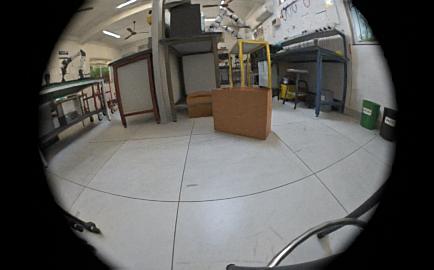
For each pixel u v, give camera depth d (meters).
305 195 0.358
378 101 0.568
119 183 0.463
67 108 1.709
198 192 0.459
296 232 0.234
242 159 0.646
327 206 0.272
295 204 0.336
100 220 0.241
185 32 1.026
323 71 1.441
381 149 0.362
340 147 0.564
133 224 0.280
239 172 0.556
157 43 0.947
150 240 0.238
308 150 0.624
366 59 0.600
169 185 0.492
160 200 0.409
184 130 1.060
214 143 0.827
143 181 0.502
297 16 1.520
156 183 0.498
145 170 0.581
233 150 0.734
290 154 0.624
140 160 0.665
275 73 2.134
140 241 0.225
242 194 0.434
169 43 1.009
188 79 1.856
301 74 2.038
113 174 0.517
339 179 0.357
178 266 0.172
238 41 1.299
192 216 0.350
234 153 0.704
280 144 0.735
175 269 0.161
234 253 0.216
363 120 0.712
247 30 1.370
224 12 1.331
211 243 0.253
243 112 0.831
